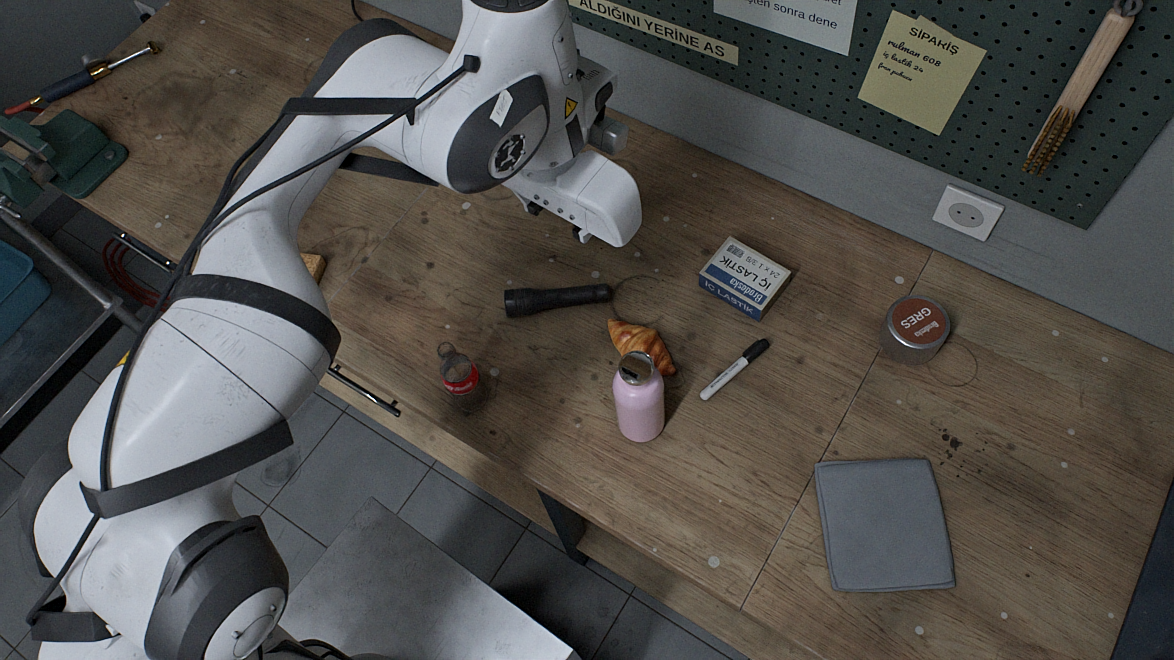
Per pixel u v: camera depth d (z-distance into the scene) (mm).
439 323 1366
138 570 558
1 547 2167
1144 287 1179
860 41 1089
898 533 1142
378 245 1449
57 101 1676
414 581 1241
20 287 2159
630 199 812
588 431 1259
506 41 639
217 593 557
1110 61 920
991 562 1126
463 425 1279
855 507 1163
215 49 1710
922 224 1335
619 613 1976
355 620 1220
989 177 1148
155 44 1707
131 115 1641
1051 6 908
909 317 1240
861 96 1161
